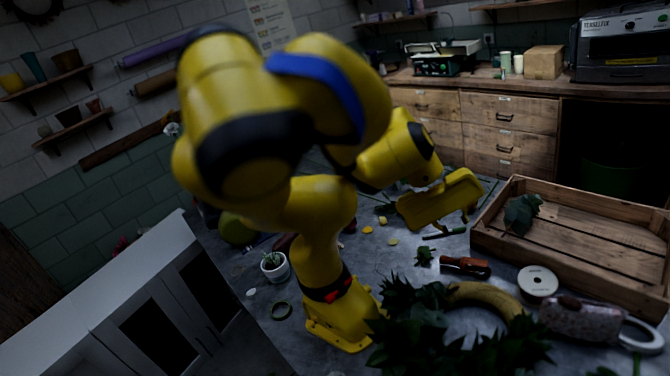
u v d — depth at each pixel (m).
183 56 0.320
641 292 0.471
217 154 0.251
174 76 2.160
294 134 0.279
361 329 0.645
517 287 0.642
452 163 2.465
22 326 1.413
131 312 1.234
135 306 1.249
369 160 0.600
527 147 1.857
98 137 2.031
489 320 0.600
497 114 1.899
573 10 1.695
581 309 0.466
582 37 1.377
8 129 1.673
